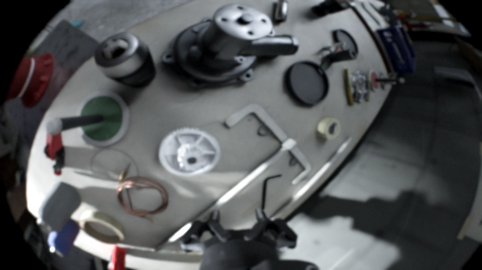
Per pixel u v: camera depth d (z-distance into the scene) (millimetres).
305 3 193
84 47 142
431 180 198
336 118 327
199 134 189
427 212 160
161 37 136
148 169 189
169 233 231
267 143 263
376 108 420
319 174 343
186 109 190
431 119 280
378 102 419
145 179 184
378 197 276
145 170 187
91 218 133
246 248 103
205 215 236
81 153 132
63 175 116
